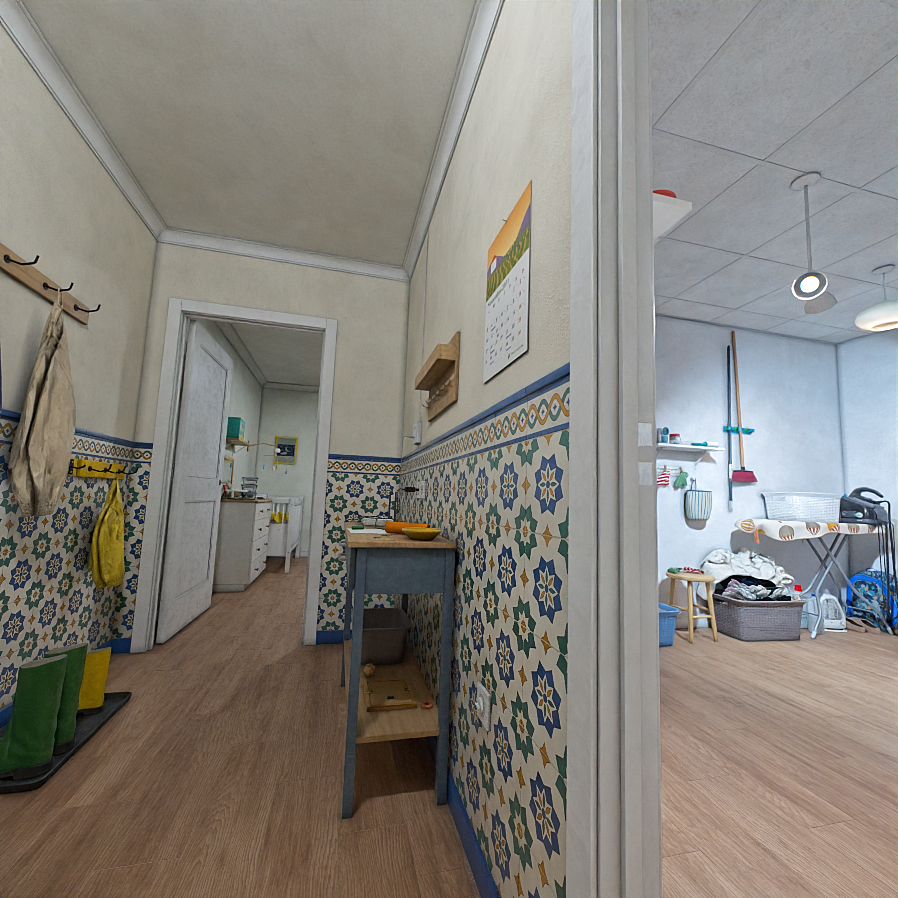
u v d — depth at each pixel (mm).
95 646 2220
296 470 6208
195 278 2661
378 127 1830
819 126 1744
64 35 1503
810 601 3365
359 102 1716
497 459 1103
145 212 2412
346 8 1386
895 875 1108
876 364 3683
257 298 2742
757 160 1923
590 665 640
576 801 653
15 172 1509
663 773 1494
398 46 1497
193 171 2125
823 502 3286
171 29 1470
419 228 2480
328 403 2781
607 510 663
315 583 2659
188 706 1827
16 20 1438
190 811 1235
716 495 3496
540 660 812
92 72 1634
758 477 3622
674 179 2057
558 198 861
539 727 800
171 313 2598
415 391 2474
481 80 1491
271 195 2276
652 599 668
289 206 2359
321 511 2708
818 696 2165
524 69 1092
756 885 1063
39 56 1554
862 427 3754
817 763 1588
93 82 1675
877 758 1636
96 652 1789
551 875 728
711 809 1325
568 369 768
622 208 710
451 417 1607
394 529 1607
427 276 2320
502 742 961
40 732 1358
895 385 3547
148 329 2568
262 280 2760
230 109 1770
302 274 2827
